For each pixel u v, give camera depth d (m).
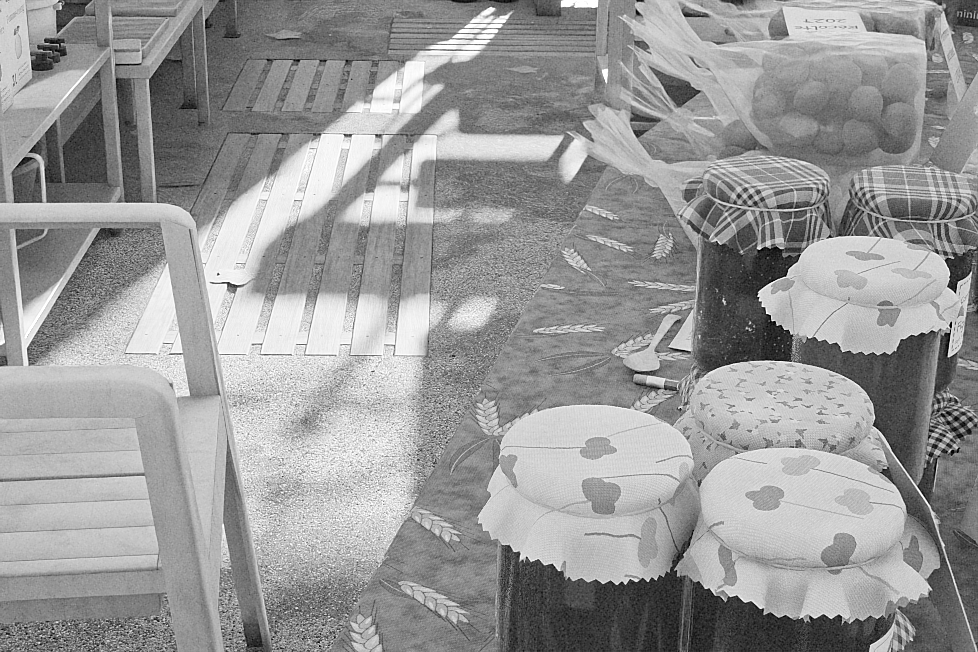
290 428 2.834
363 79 5.130
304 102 4.860
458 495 1.031
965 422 0.982
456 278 3.522
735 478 0.601
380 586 0.929
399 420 2.871
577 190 4.110
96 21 3.541
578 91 5.033
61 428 1.864
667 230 1.510
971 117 1.483
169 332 3.234
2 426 1.866
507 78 5.170
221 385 1.985
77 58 3.457
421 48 5.539
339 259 3.620
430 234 3.785
